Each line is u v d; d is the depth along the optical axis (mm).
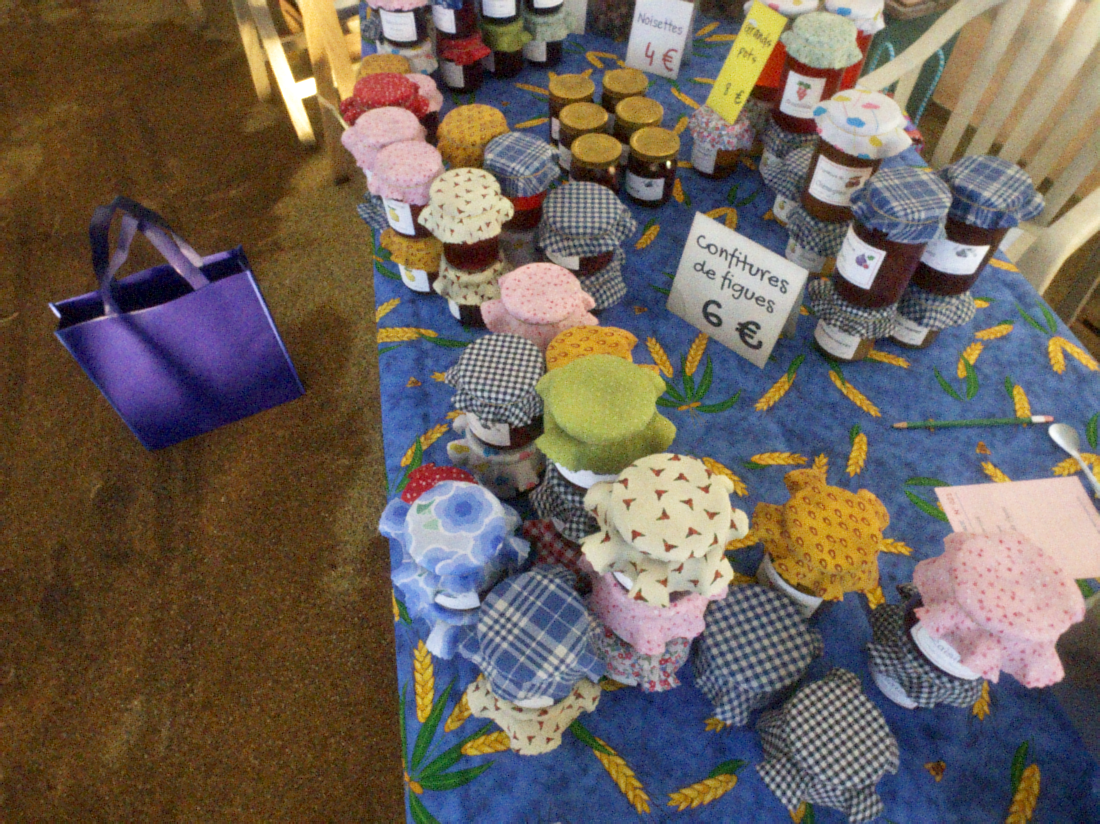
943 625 454
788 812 539
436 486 511
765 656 542
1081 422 759
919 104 2449
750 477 719
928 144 2405
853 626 626
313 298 1962
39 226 2153
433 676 601
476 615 543
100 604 1433
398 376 799
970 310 769
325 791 1230
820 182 788
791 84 885
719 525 414
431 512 497
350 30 2554
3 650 1377
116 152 2386
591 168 906
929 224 645
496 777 554
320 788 1233
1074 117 1372
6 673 1350
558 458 462
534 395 579
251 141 2421
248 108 2547
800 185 890
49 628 1403
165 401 1570
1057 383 792
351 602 1436
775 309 761
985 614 441
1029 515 691
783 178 903
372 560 1491
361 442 1672
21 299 1962
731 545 673
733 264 773
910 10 2024
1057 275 2014
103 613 1422
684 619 487
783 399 779
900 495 706
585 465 474
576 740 570
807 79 869
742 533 435
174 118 2510
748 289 774
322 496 1584
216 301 1450
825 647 615
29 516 1554
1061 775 554
